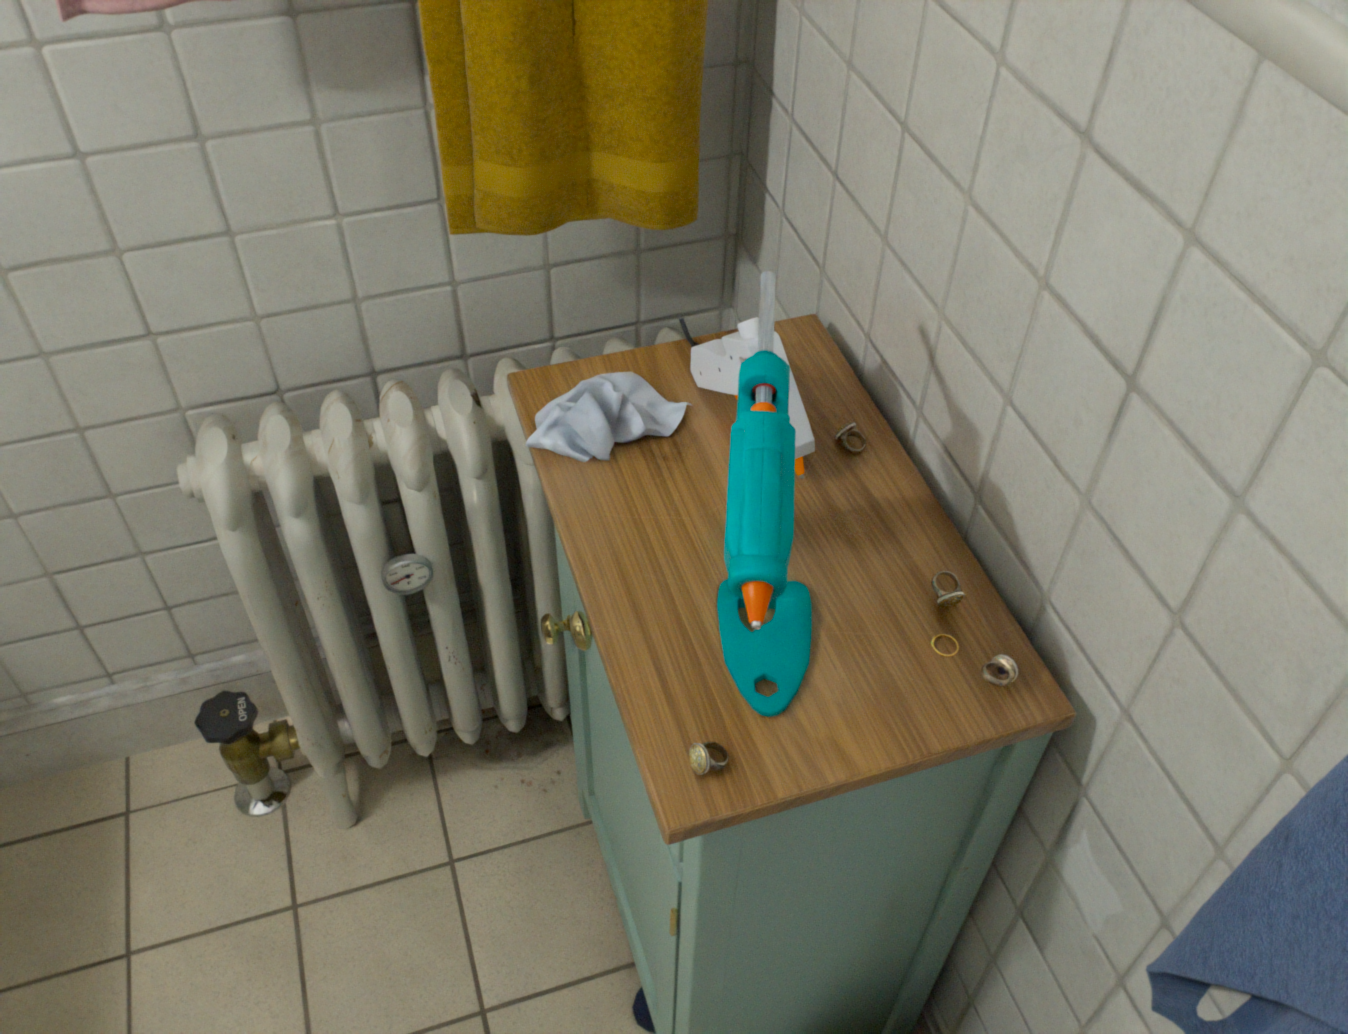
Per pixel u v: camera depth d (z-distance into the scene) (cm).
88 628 151.6
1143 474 73.3
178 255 118.7
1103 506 78.3
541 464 99.9
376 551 126.6
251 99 109.8
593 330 142.5
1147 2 63.8
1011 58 77.2
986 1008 116.9
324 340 131.4
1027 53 75.3
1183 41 61.9
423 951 151.3
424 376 139.5
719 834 82.1
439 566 131.5
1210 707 72.0
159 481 138.3
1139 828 82.7
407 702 147.7
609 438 99.1
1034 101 75.7
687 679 85.1
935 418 99.2
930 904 108.7
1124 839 84.9
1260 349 61.4
